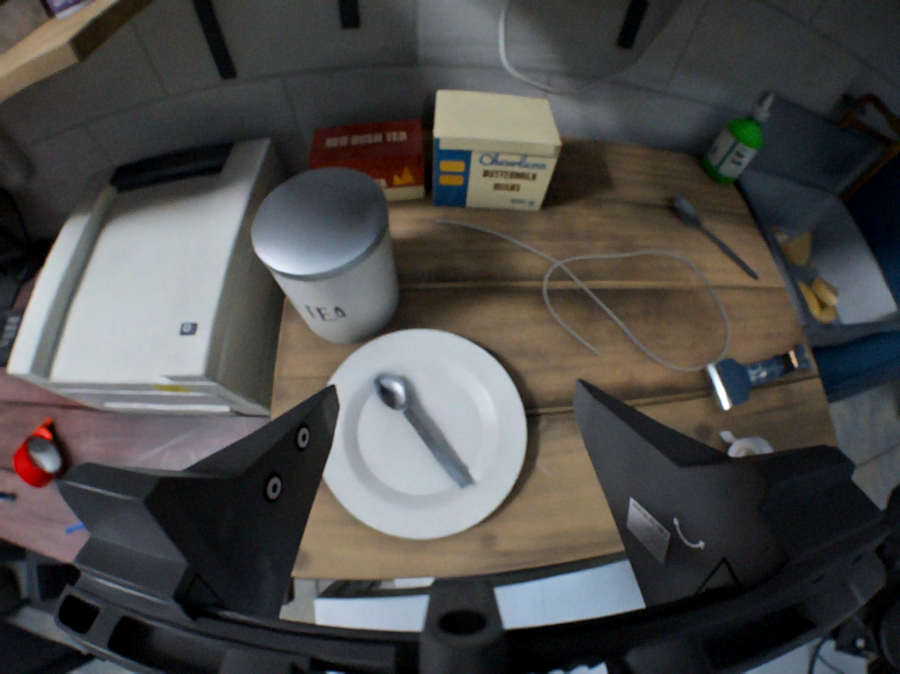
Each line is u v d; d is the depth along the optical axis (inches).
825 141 20.27
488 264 16.96
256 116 18.90
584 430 4.57
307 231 10.25
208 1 11.70
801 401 15.39
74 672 24.87
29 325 11.79
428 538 11.39
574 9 14.76
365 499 11.83
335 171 11.38
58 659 11.32
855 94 16.15
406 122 16.52
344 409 13.11
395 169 16.28
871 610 5.53
